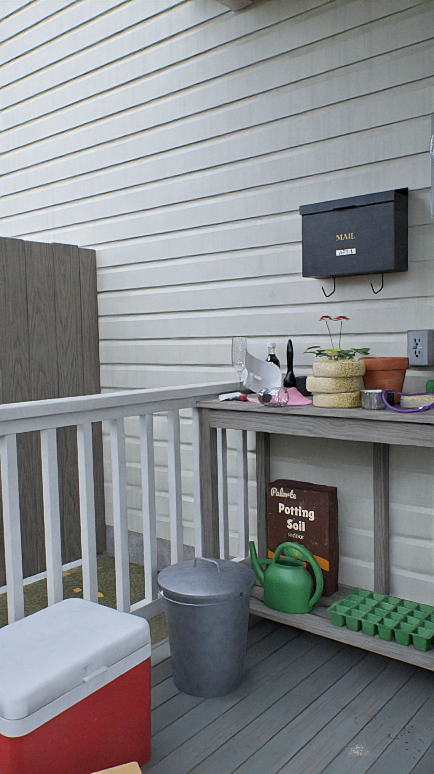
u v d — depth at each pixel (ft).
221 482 7.868
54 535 5.942
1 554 8.919
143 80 9.160
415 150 6.737
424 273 6.776
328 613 6.869
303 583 6.846
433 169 6.330
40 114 10.669
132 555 10.051
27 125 10.945
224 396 7.300
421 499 6.978
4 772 4.301
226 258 8.430
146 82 9.102
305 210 7.203
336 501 7.347
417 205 6.769
